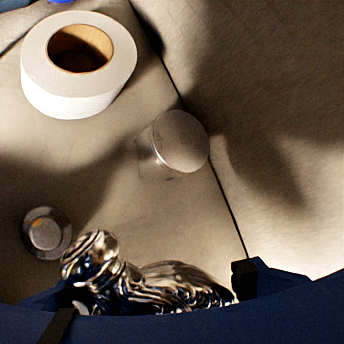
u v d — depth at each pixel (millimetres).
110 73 234
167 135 230
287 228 265
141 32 331
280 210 266
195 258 292
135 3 334
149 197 281
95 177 256
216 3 224
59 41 237
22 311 62
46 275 207
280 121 229
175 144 231
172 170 232
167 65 337
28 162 223
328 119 182
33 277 199
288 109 216
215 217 319
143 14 331
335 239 209
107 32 243
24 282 193
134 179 277
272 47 200
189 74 309
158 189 289
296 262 265
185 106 341
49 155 236
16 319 56
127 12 329
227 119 288
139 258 259
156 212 281
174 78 336
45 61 201
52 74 203
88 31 242
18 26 235
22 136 224
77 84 214
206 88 296
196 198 311
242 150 286
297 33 170
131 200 270
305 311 52
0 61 219
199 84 302
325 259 225
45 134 237
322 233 223
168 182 297
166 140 228
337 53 147
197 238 299
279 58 199
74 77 214
